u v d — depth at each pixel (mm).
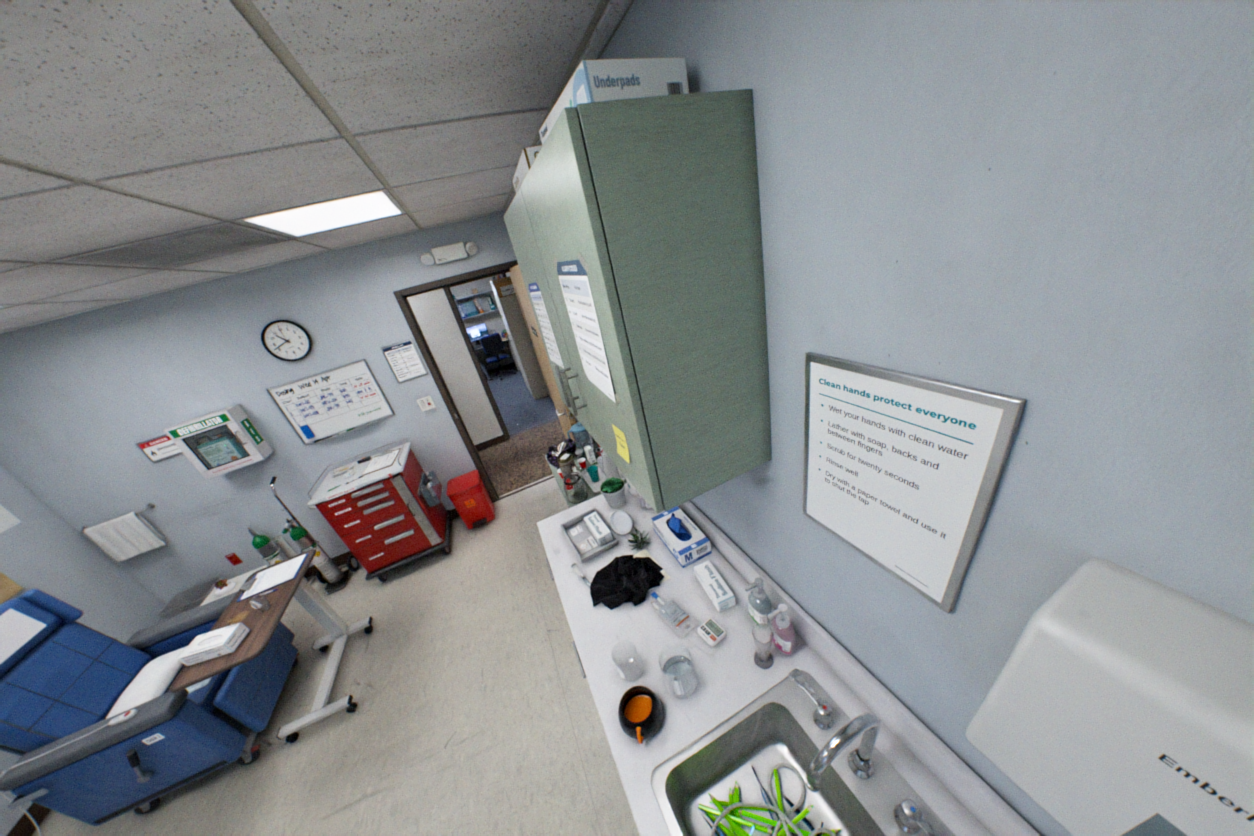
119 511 2374
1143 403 298
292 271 2342
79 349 2030
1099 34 248
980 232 361
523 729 1696
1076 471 357
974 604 512
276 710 2009
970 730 445
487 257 2801
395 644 2282
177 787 1555
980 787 582
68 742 1352
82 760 1350
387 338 2717
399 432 2987
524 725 1712
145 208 976
